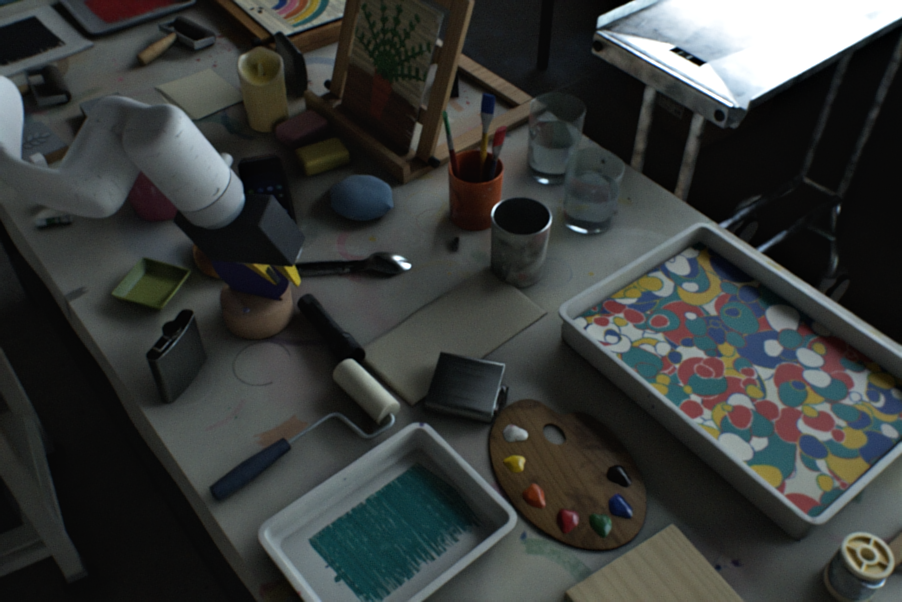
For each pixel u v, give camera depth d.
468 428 1.164
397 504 1.080
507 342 1.269
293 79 1.681
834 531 1.063
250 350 1.256
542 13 3.039
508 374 1.228
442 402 1.164
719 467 1.103
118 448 2.047
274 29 1.815
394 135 1.568
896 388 1.172
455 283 1.352
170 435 1.154
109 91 1.711
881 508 1.085
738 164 2.810
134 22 1.867
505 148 1.592
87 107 1.634
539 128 1.442
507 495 1.091
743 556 1.040
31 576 1.827
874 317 2.352
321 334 1.259
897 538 1.042
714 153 2.850
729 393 1.165
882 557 0.972
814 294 1.341
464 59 1.774
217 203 0.995
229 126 1.633
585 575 1.022
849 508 1.085
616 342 1.226
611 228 1.442
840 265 2.490
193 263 1.379
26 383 2.178
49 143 1.556
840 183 2.253
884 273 2.469
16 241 1.492
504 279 1.339
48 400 2.142
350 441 1.149
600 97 3.069
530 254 1.294
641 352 1.213
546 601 1.000
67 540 1.674
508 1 3.542
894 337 2.303
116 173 0.950
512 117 1.635
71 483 1.982
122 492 1.967
